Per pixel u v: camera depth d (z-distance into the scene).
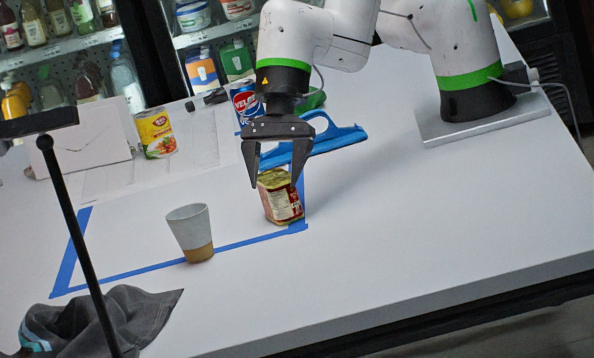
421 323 2.763
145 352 2.823
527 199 3.010
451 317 2.761
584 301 4.542
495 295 2.741
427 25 3.476
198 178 3.706
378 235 3.046
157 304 2.962
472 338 4.516
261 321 2.810
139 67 5.701
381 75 4.107
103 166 4.019
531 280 2.725
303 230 3.185
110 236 3.484
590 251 2.713
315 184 3.433
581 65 6.046
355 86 4.077
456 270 2.785
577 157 3.148
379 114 3.789
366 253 2.976
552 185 3.042
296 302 2.848
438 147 3.440
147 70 5.705
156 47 5.645
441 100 3.542
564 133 3.302
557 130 3.331
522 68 3.508
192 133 4.080
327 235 3.122
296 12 3.265
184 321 2.908
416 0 3.527
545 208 2.942
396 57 4.234
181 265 3.189
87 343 2.827
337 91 4.079
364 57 3.354
